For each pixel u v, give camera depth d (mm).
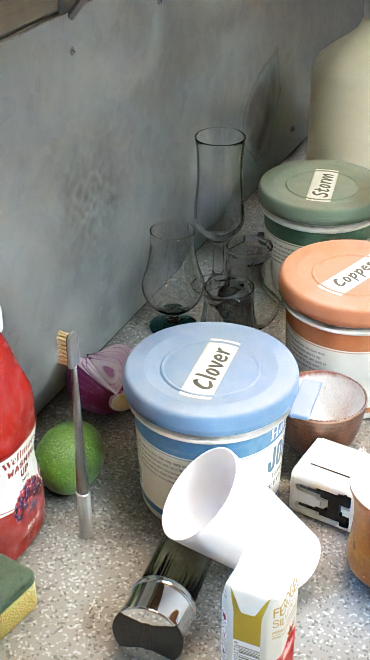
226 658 674
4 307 871
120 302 1081
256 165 1382
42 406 972
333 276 944
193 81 1131
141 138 1043
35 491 809
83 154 939
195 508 778
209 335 857
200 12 1109
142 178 1065
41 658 727
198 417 760
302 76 1482
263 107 1358
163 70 1055
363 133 1196
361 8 1692
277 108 1411
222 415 760
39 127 860
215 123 1216
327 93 1202
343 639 740
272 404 774
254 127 1343
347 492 818
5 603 730
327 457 851
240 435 777
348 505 823
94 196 977
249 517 720
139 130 1035
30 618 759
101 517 851
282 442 832
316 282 935
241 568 656
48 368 967
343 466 841
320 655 728
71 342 732
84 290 1000
